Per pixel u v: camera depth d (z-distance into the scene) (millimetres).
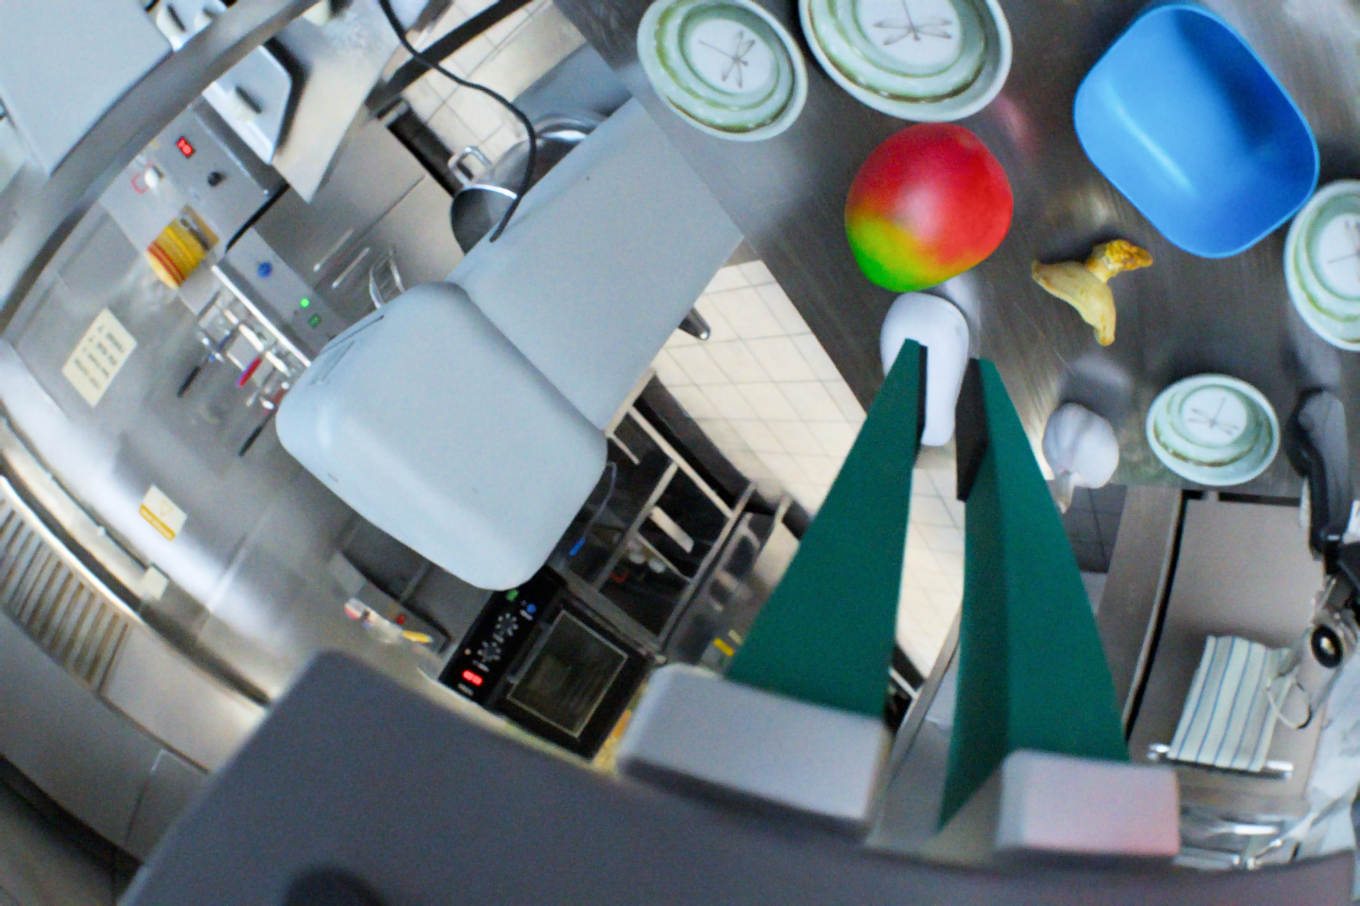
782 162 361
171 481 2008
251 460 2244
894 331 385
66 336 1628
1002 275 338
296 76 567
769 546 2808
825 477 2624
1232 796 781
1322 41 100
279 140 720
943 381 389
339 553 2400
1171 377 309
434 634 2188
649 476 3062
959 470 107
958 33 226
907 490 82
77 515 1700
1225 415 289
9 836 619
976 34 220
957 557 2561
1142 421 351
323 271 1791
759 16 268
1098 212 265
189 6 508
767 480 2934
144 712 1637
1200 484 353
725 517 2979
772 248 429
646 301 549
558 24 764
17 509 1404
